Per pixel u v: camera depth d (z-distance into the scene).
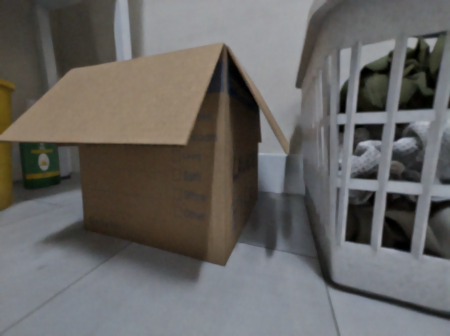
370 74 0.277
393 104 0.169
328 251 0.223
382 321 0.184
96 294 0.212
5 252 0.293
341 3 0.176
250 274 0.241
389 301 0.206
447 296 0.182
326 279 0.233
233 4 0.585
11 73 0.729
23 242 0.318
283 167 0.562
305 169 0.448
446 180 0.241
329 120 0.198
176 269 0.249
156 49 0.699
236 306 0.196
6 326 0.181
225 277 0.235
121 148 0.301
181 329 0.173
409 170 0.208
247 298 0.205
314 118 0.273
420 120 0.167
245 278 0.234
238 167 0.306
